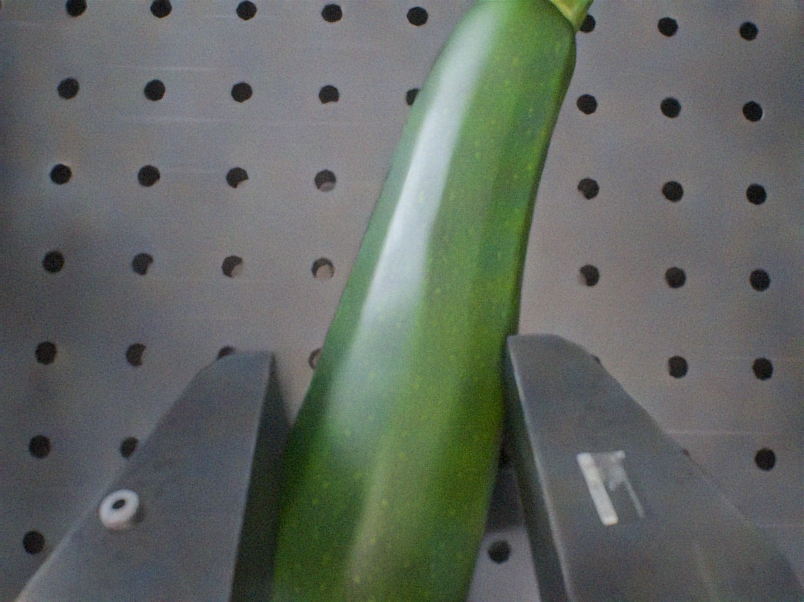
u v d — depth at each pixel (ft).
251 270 0.630
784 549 0.618
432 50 0.659
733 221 0.651
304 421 0.502
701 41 0.670
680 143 0.657
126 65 0.648
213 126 0.644
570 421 0.413
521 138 0.533
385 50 0.658
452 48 0.559
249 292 0.628
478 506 0.484
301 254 0.633
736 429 0.629
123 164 0.637
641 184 0.651
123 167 0.637
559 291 0.638
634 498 0.365
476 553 0.489
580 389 0.435
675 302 0.640
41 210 0.630
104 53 0.648
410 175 0.529
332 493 0.455
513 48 0.535
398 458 0.456
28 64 0.645
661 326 0.637
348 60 0.655
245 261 0.631
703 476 0.376
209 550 0.354
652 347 0.635
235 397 0.445
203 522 0.368
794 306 0.644
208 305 0.625
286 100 0.649
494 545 0.649
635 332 0.636
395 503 0.448
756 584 0.324
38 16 0.650
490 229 0.512
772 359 0.637
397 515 0.447
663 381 0.632
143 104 0.644
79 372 0.615
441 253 0.500
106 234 0.629
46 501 0.602
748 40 0.693
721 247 0.647
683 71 0.666
